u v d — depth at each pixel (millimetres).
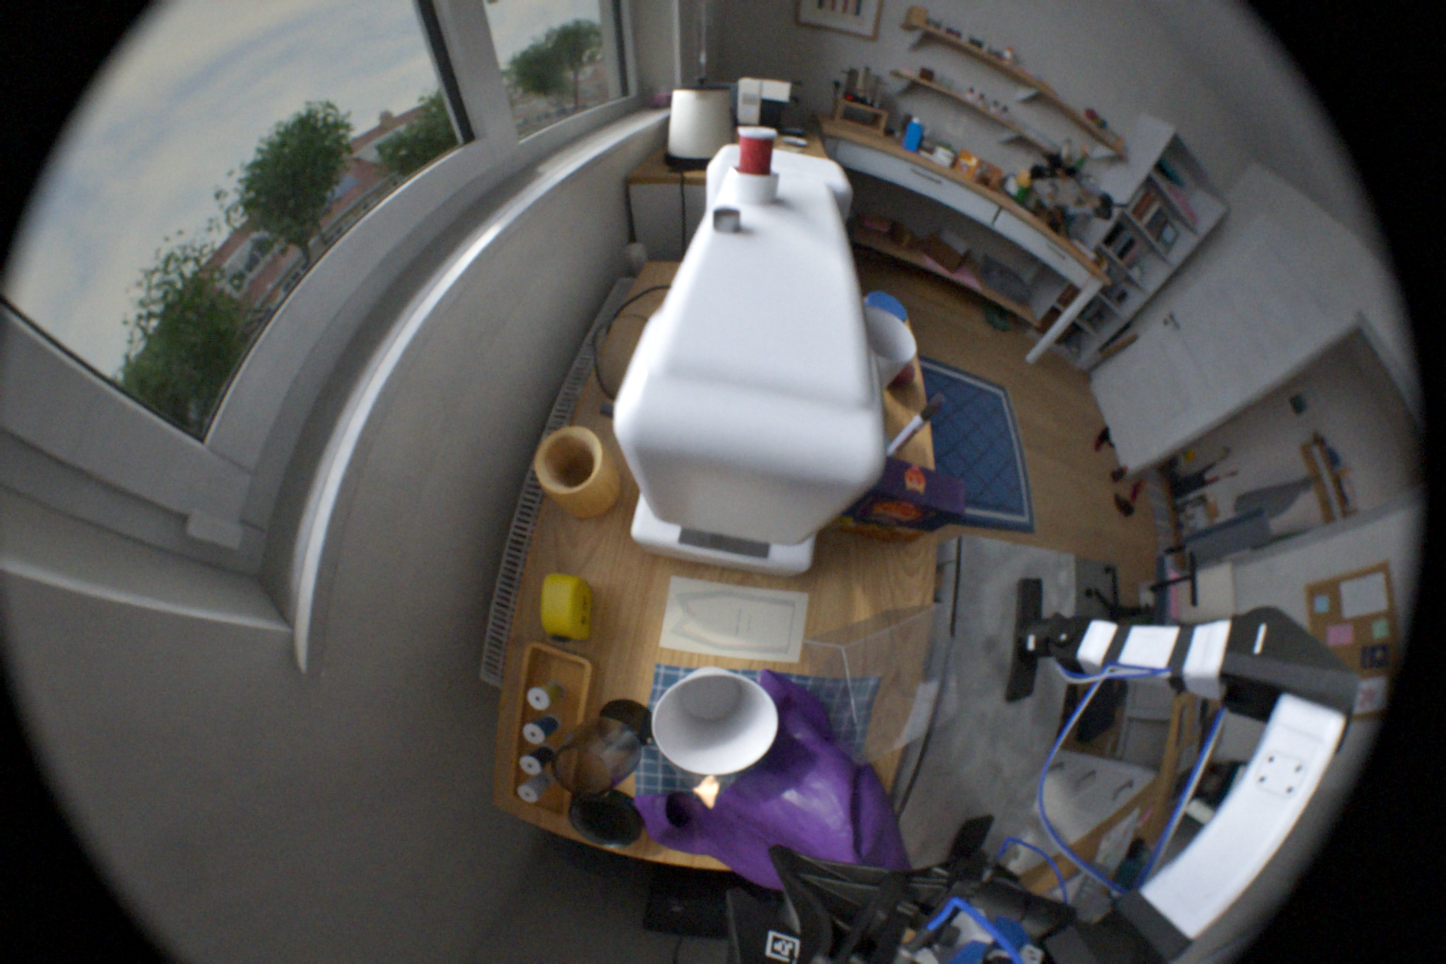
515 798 244
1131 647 120
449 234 310
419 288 260
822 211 185
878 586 372
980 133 745
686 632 358
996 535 1115
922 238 1577
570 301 577
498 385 439
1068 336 1488
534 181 358
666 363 132
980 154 865
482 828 326
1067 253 757
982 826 198
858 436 123
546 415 604
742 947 53
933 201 1325
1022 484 1194
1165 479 1188
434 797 243
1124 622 828
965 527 1135
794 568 315
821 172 226
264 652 86
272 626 102
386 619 252
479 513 445
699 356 131
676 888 410
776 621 361
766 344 133
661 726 224
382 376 211
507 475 510
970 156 675
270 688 80
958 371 1426
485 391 412
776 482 138
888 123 967
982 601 363
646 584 378
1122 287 825
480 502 445
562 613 302
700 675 227
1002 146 736
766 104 656
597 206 534
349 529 207
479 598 452
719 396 129
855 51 615
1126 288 834
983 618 354
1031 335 1617
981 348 1519
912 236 1393
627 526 402
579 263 559
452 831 246
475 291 328
